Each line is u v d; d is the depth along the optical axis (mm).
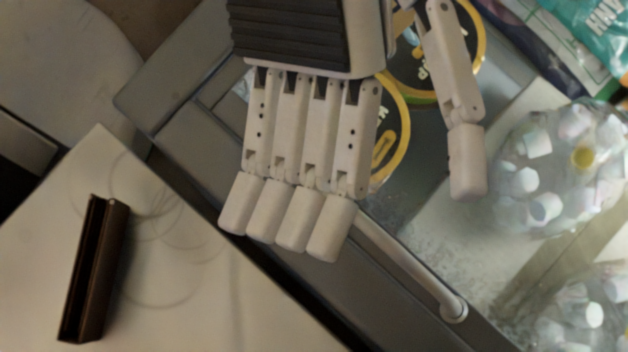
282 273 1753
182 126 905
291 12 542
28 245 956
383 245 858
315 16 533
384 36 549
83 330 862
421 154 1329
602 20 1342
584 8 1340
